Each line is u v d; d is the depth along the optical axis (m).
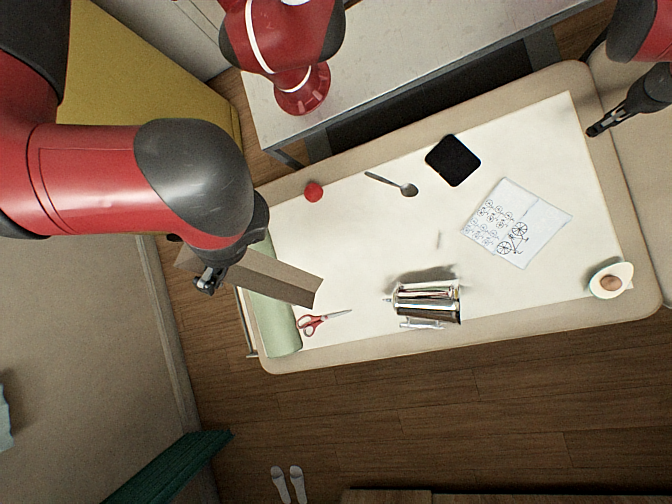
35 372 1.298
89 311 1.565
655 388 1.191
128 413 1.609
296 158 1.666
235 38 0.567
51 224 0.195
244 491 1.913
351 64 0.864
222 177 0.209
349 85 0.869
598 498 1.176
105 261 1.714
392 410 1.558
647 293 0.664
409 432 1.534
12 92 0.192
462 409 1.441
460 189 0.780
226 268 0.433
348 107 0.873
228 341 1.893
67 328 1.452
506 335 0.763
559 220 0.701
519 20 0.720
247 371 1.856
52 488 1.249
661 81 0.452
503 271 0.756
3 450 1.100
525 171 0.729
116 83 1.042
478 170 0.763
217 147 0.206
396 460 1.565
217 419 1.957
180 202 0.204
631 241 0.668
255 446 1.865
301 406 1.739
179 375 1.954
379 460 1.597
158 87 1.218
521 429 1.360
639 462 1.221
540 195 0.721
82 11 0.959
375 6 0.832
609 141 0.673
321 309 0.931
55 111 0.232
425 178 0.807
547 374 1.314
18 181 0.175
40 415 1.275
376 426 1.592
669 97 0.463
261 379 1.824
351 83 0.867
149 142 0.193
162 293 2.001
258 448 1.859
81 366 1.464
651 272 0.660
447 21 0.773
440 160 0.779
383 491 1.479
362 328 0.889
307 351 0.956
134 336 1.755
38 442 1.247
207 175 0.202
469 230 0.762
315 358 0.948
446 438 1.474
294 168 1.221
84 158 0.184
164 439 1.757
